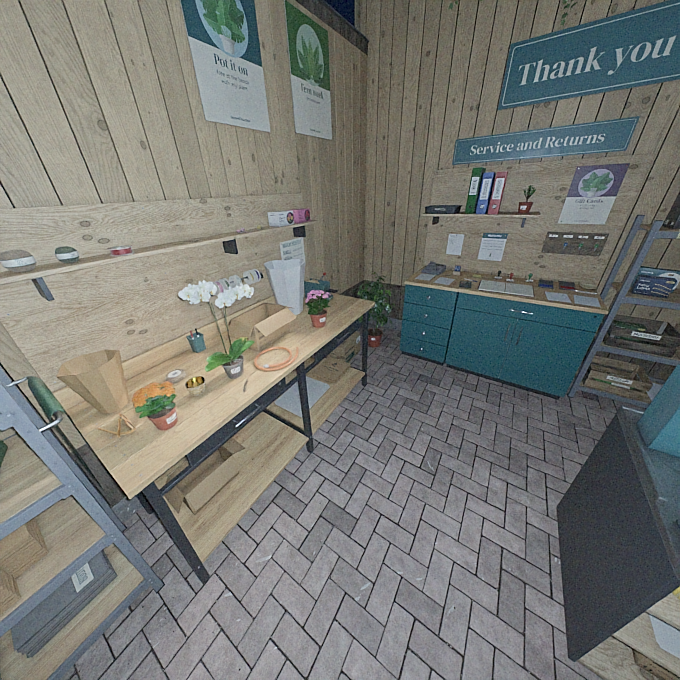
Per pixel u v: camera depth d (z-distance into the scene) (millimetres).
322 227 2581
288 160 2031
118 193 1232
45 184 1039
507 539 1452
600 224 2113
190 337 1624
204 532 1384
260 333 1571
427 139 2558
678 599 790
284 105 1886
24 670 1024
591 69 1838
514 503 1613
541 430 2078
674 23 1599
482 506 1606
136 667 1109
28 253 968
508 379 2470
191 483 1619
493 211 2233
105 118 1139
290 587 1312
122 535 1101
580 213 2149
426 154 2603
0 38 884
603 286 2269
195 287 1067
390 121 2660
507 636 1142
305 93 2004
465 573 1333
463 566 1358
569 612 1100
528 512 1567
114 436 1074
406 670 1073
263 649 1140
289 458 1748
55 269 992
